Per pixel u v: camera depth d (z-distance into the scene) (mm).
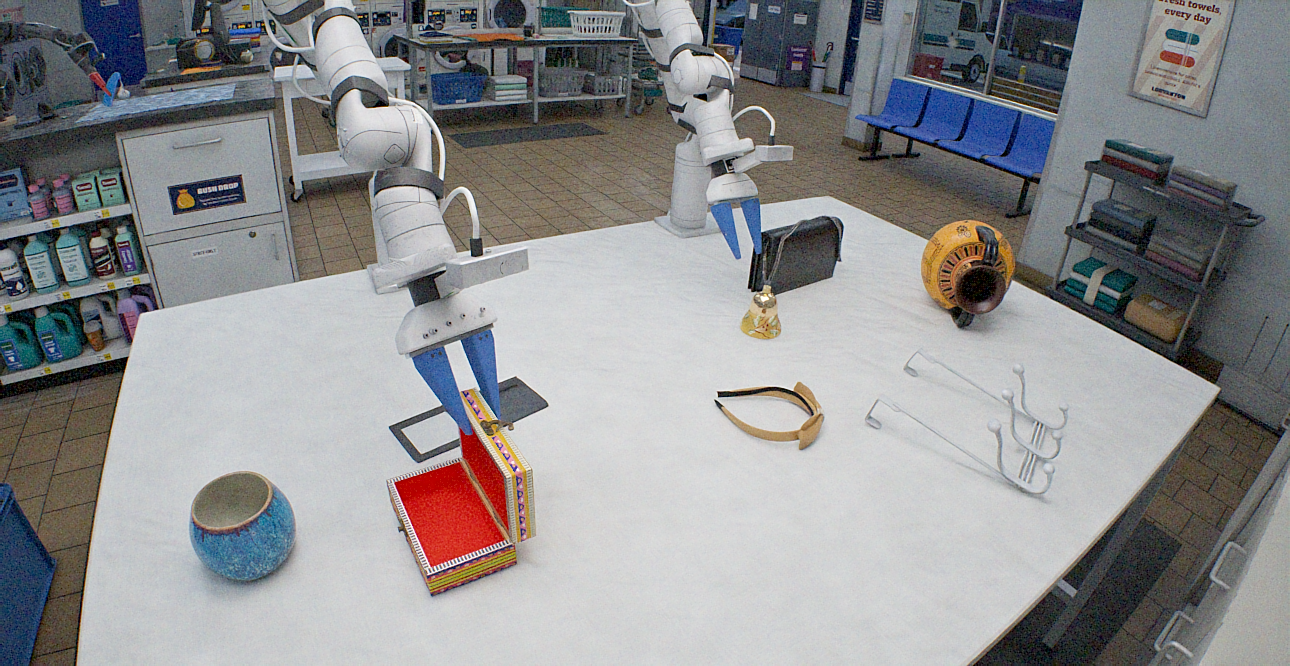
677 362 1072
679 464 848
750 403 981
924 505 794
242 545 577
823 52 10548
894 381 1057
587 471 825
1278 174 2392
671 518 760
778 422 942
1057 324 1293
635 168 5352
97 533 623
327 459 797
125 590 565
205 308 1120
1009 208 5277
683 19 1129
